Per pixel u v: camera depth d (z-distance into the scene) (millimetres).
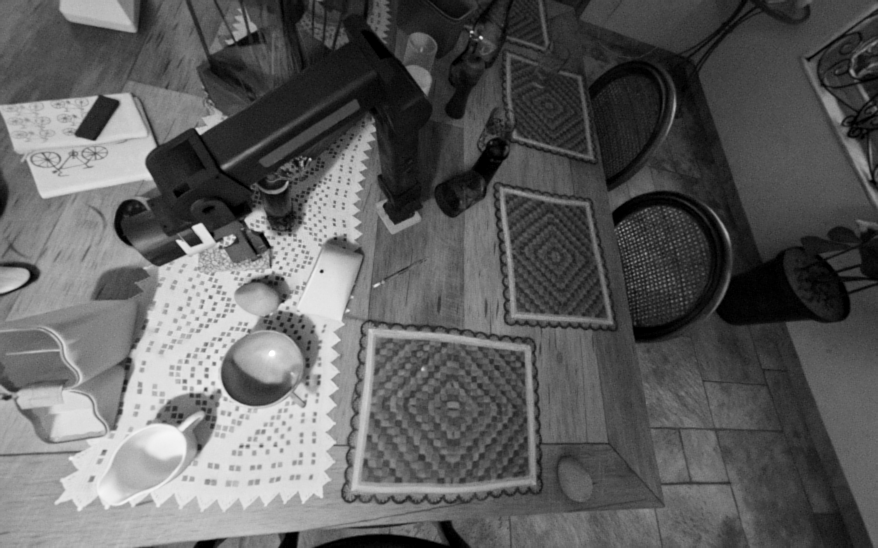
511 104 1056
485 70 1082
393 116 407
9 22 714
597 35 2777
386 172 607
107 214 641
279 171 592
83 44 741
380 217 799
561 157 1043
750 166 2435
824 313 1740
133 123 697
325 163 803
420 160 887
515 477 683
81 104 680
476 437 688
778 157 2287
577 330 847
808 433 1977
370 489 606
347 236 757
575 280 892
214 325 625
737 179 2504
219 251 658
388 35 1012
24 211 609
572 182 1022
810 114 2167
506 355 766
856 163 1951
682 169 2514
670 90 1015
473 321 776
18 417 520
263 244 557
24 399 459
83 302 586
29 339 481
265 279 678
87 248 614
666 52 2902
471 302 791
